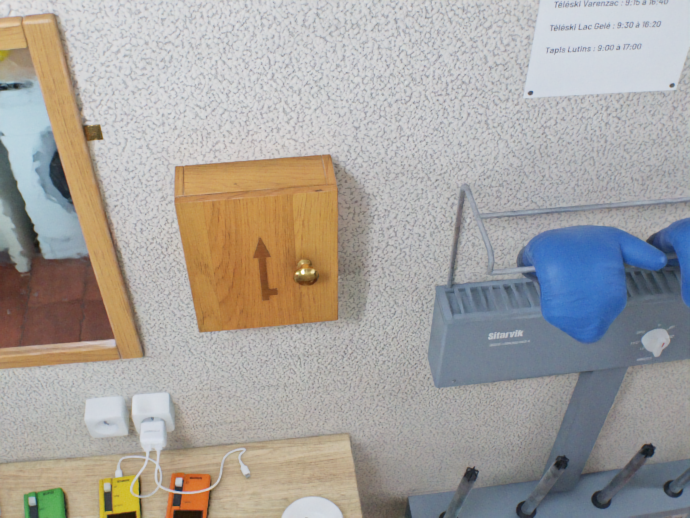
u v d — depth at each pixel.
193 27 0.943
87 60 0.955
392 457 1.688
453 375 1.371
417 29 0.980
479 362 1.354
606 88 1.072
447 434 1.649
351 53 0.993
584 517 1.770
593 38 1.013
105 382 1.397
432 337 1.376
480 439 1.679
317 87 1.023
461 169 1.147
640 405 1.667
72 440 1.512
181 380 1.417
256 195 1.040
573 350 1.363
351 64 1.004
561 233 1.056
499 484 1.835
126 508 1.443
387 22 0.968
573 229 1.069
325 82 1.019
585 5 0.978
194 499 1.457
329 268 1.148
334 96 1.035
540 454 1.759
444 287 1.311
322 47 0.983
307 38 0.971
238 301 1.175
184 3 0.919
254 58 0.982
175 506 1.447
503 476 1.810
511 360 1.361
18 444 1.504
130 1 0.909
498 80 1.046
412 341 1.414
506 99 1.070
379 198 1.168
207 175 1.069
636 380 1.595
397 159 1.121
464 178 1.160
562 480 1.777
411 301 1.337
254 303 1.182
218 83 1.001
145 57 0.963
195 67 0.981
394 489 1.789
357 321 1.357
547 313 1.037
